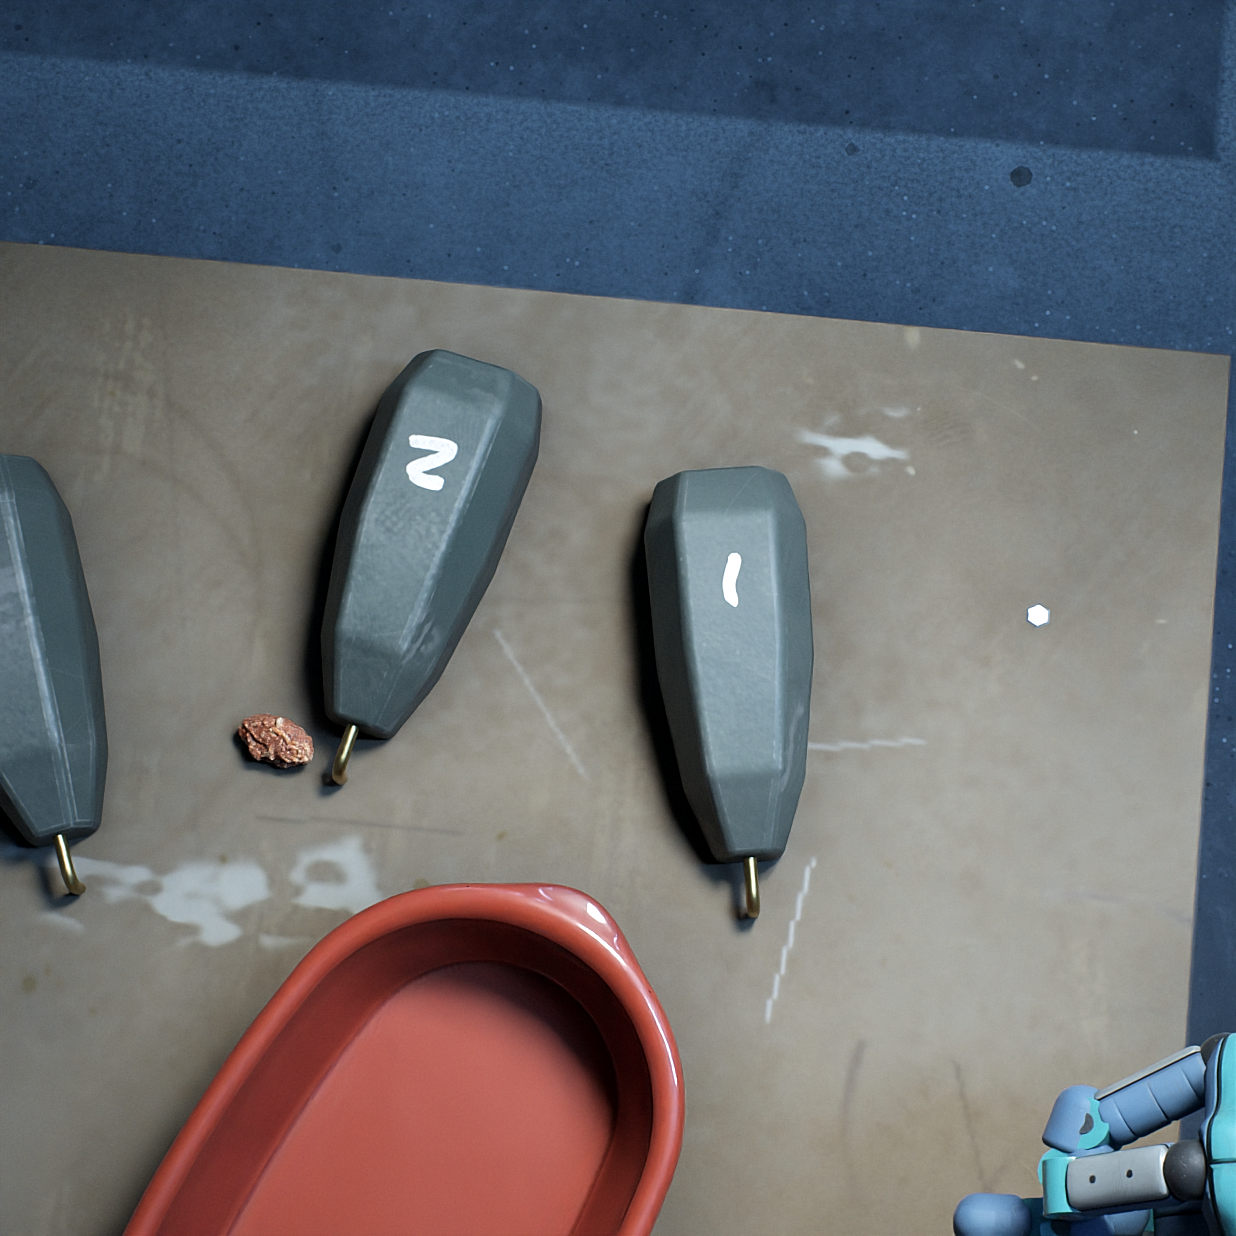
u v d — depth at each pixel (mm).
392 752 891
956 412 910
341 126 1788
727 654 845
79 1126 869
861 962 873
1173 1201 684
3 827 890
